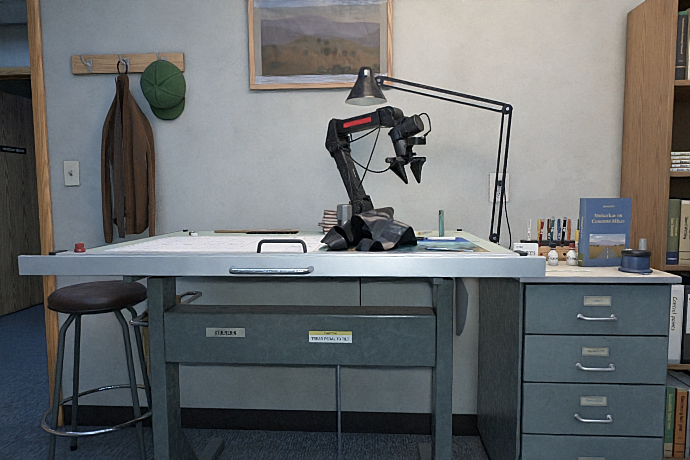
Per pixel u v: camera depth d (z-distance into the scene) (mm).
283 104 2027
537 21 1933
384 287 2064
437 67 1973
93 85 2074
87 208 2122
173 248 1357
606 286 1422
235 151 2057
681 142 1916
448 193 2013
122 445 2031
